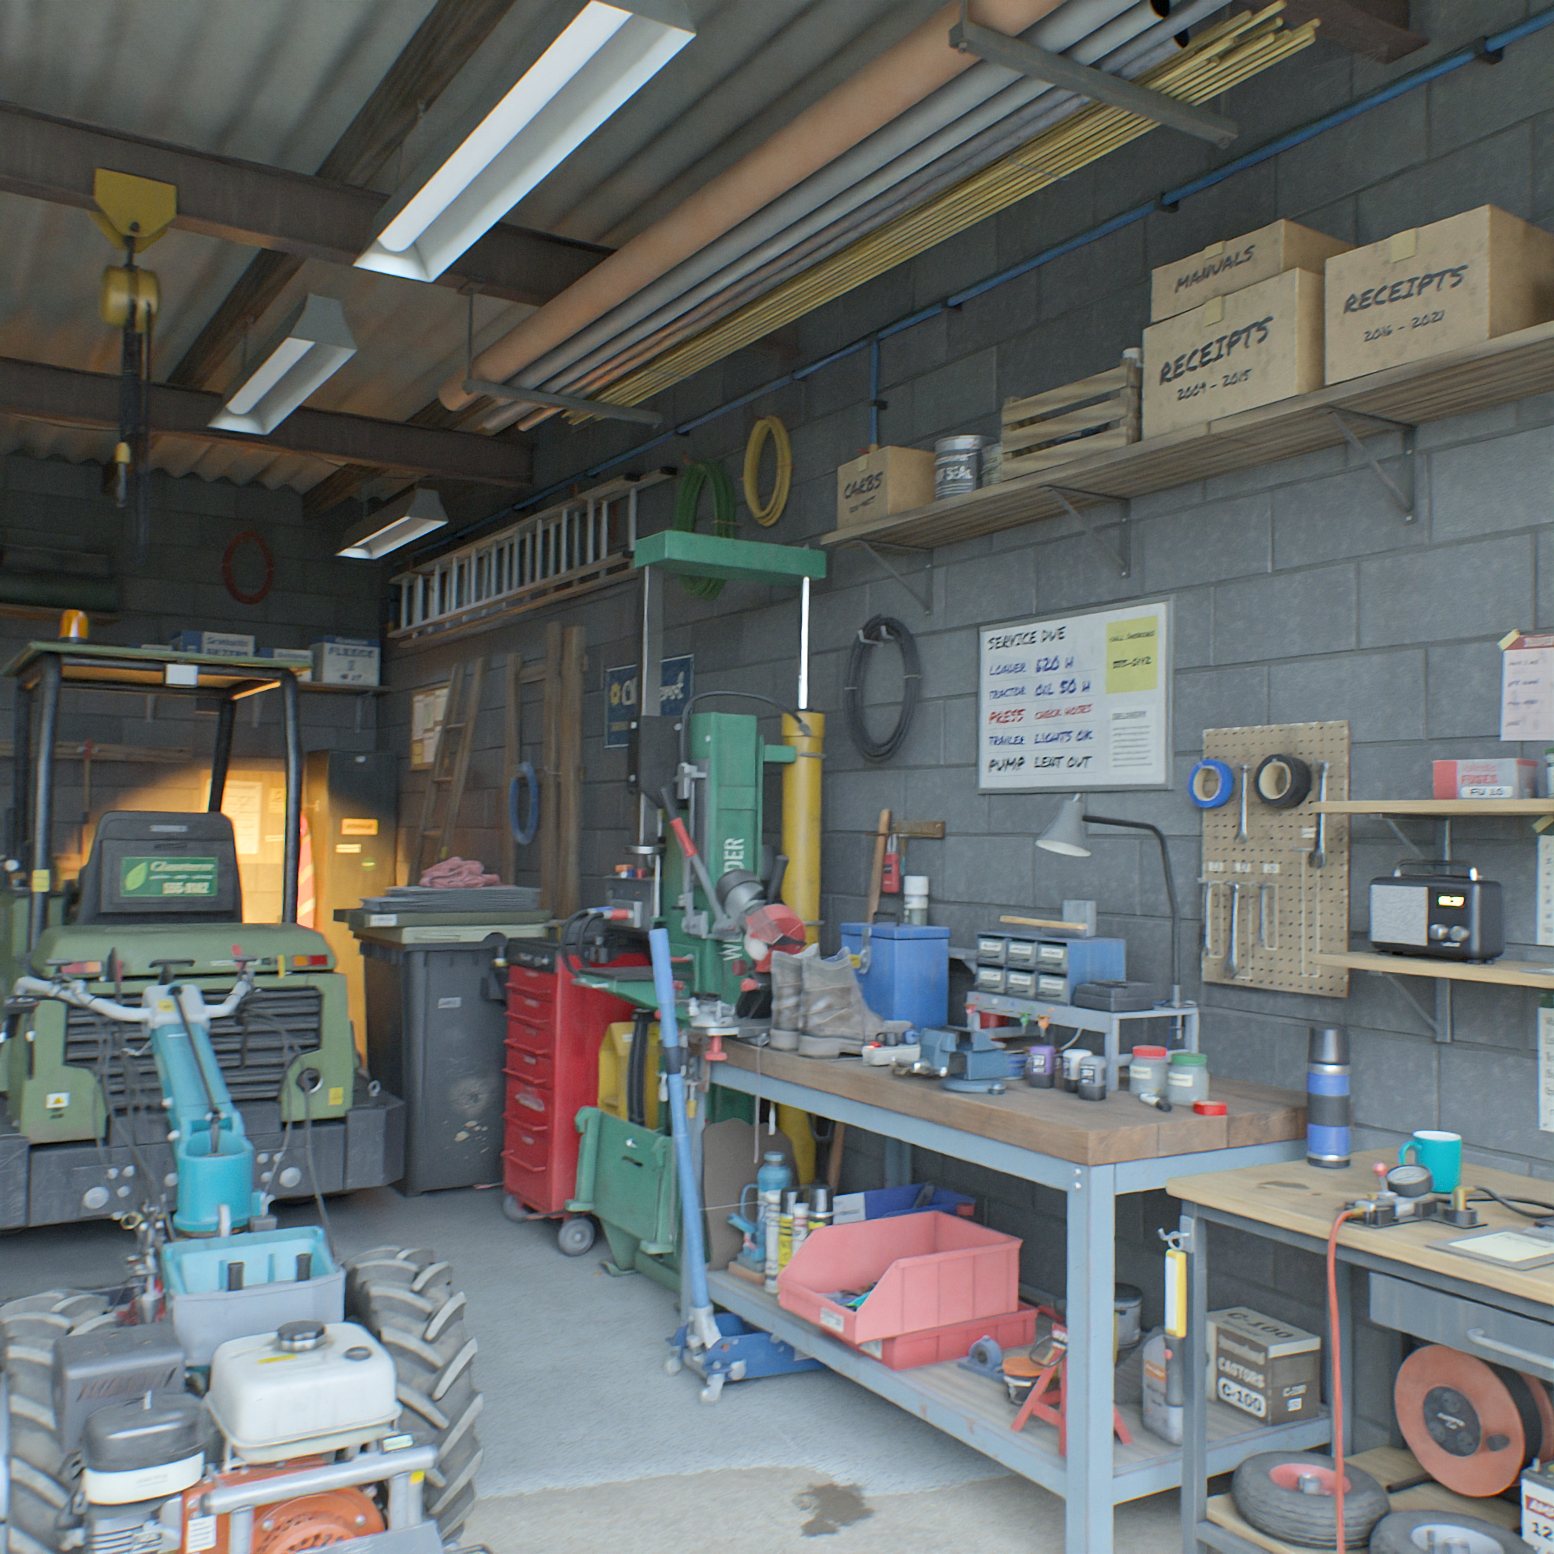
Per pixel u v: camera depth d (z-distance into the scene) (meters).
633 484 6.113
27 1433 2.428
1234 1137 2.982
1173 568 3.690
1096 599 3.915
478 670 7.633
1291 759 3.285
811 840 4.665
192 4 3.721
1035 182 3.157
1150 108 2.764
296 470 8.519
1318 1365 3.125
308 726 9.101
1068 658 3.985
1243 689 3.490
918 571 4.590
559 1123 4.995
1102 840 3.865
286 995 5.003
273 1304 2.603
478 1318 4.332
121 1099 4.750
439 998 5.711
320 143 4.526
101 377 6.276
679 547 4.468
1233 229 3.570
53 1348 2.434
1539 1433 2.697
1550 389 2.864
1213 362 3.215
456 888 5.922
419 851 7.812
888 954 4.026
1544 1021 2.842
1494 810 2.677
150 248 5.289
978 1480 3.300
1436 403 2.963
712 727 4.516
